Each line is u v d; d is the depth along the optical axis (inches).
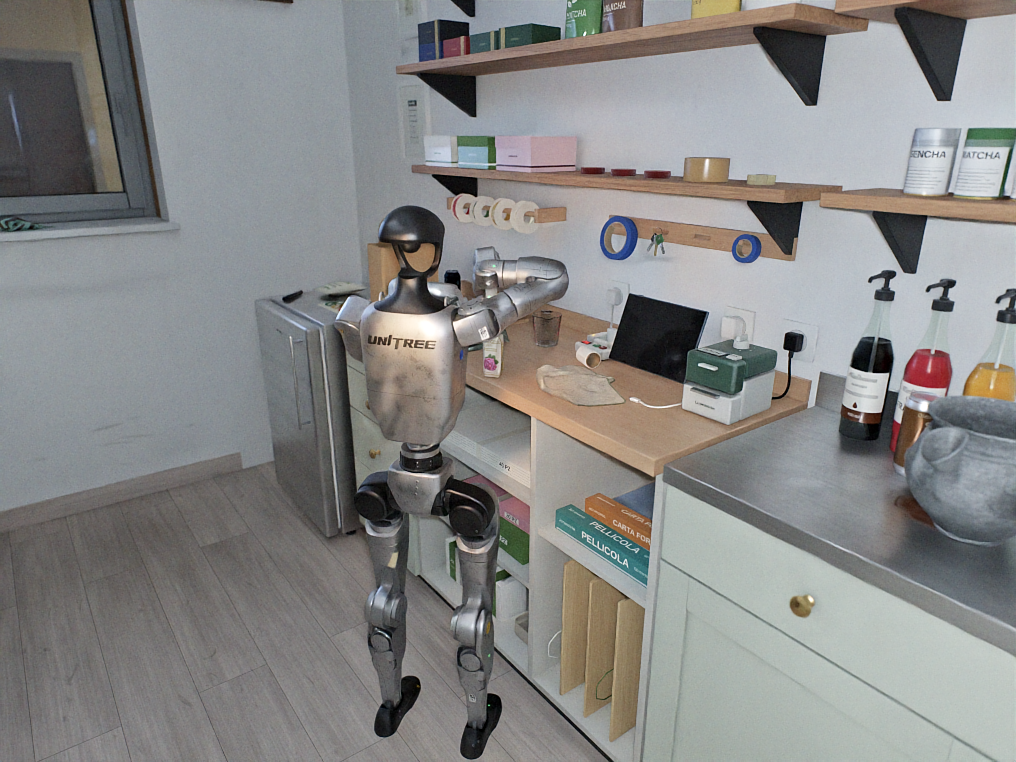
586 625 68.86
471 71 82.99
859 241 54.20
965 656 35.01
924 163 44.59
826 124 54.43
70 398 106.51
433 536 88.60
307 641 83.20
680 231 67.12
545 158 73.67
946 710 36.37
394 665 68.45
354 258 127.97
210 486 119.88
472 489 60.50
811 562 41.17
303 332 91.71
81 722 71.66
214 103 107.22
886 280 49.45
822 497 44.33
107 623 86.19
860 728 41.13
